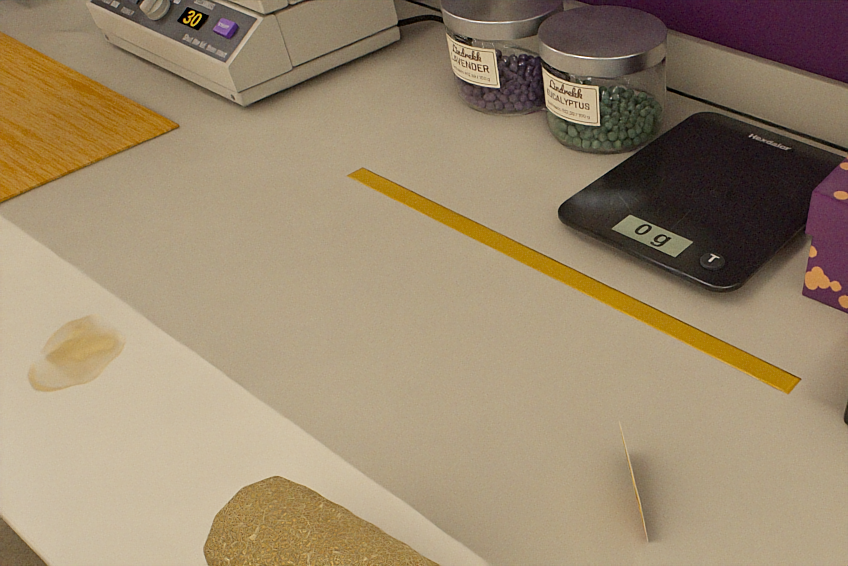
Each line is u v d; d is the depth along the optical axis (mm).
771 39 724
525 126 755
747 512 452
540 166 705
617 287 590
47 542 433
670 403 509
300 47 780
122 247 616
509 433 490
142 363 529
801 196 644
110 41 850
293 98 788
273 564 361
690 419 500
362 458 475
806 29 698
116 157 707
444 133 744
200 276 593
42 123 742
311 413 500
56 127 737
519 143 733
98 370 524
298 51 780
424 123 756
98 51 856
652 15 715
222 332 551
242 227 636
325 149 721
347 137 736
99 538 435
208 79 771
